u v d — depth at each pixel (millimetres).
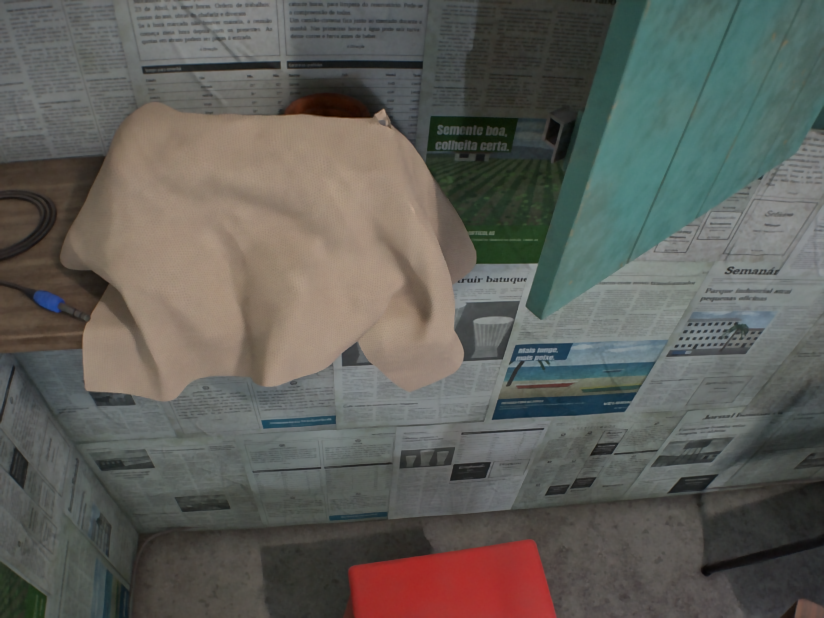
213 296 522
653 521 1594
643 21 329
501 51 613
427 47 601
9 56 537
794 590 1525
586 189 426
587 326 1001
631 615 1458
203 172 465
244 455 1198
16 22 513
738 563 1401
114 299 542
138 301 491
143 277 484
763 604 1499
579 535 1555
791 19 454
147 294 490
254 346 530
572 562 1516
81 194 611
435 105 655
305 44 583
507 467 1372
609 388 1161
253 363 539
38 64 551
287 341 504
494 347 1019
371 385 1062
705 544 1573
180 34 554
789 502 1661
